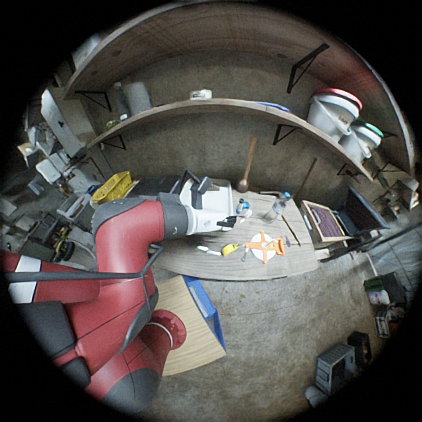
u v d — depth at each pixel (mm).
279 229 455
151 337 116
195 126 399
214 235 436
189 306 303
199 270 340
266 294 804
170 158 574
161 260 353
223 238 428
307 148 358
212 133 432
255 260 363
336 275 707
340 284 589
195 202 224
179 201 198
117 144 416
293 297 714
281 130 337
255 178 648
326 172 418
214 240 421
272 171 571
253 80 164
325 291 624
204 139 465
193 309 296
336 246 440
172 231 164
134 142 438
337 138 136
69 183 644
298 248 380
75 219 371
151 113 192
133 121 200
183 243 408
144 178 648
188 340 198
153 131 401
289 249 382
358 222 301
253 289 861
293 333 416
